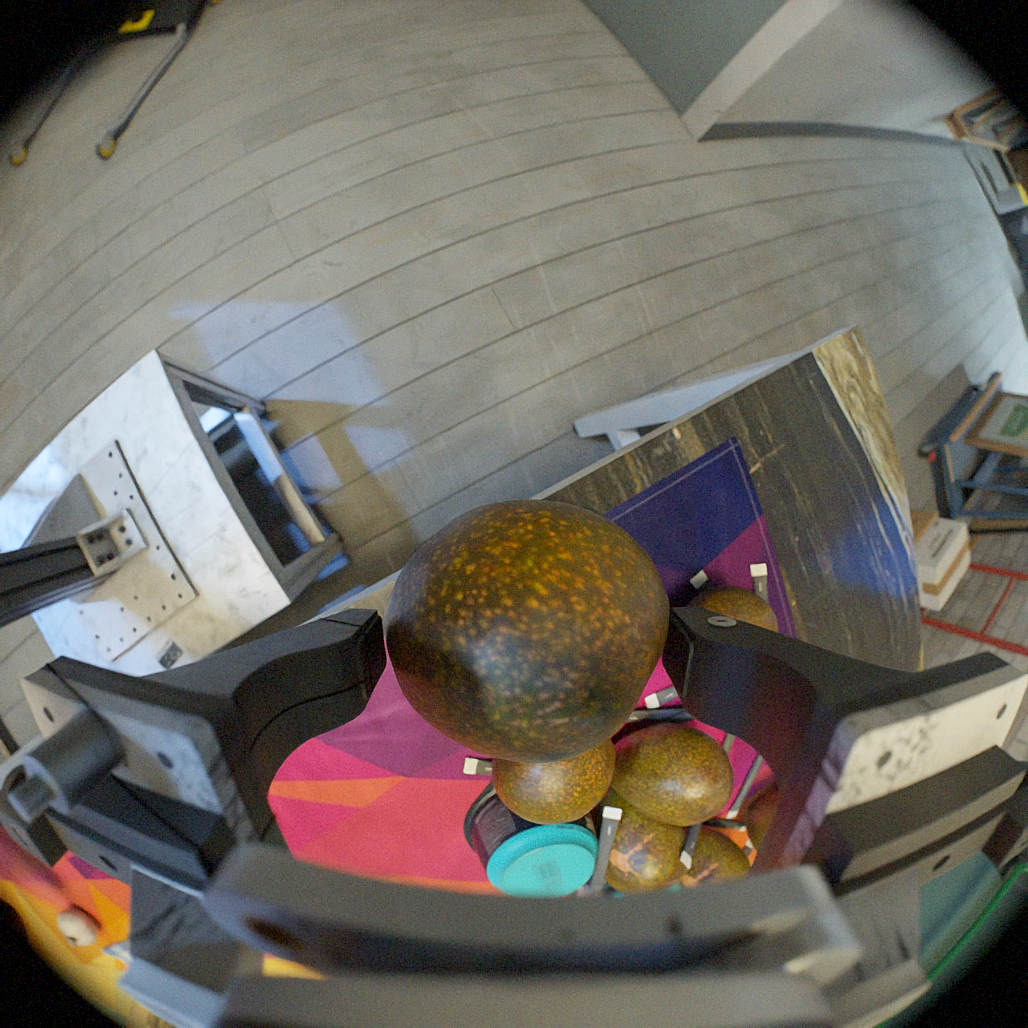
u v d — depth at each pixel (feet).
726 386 1.653
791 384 1.040
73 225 2.370
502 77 3.082
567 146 3.294
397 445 3.285
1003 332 5.338
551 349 3.454
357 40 2.728
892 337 4.351
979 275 5.023
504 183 3.228
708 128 3.283
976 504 4.365
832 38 1.745
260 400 2.956
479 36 2.966
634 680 0.299
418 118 2.996
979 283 5.019
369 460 3.253
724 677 0.289
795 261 3.905
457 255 3.224
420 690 0.321
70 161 2.202
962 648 3.495
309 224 2.945
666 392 2.150
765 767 1.163
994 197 5.393
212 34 2.322
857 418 1.110
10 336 2.334
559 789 0.671
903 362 4.430
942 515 4.907
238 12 2.326
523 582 0.301
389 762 0.909
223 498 1.662
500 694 0.282
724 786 0.768
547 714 0.279
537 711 0.279
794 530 1.082
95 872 0.740
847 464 1.112
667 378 3.685
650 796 0.802
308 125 2.802
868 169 4.144
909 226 4.396
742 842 1.197
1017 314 5.589
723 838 1.007
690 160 3.549
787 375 1.035
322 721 0.297
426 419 3.311
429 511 3.382
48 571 1.068
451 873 0.973
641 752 0.877
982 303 5.051
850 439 1.108
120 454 1.506
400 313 3.187
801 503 1.080
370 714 0.891
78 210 2.356
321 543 2.675
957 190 4.838
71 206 2.321
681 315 3.663
